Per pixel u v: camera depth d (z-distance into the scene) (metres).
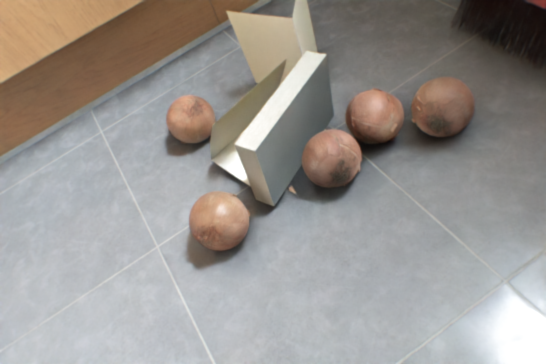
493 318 0.430
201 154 0.677
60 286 0.600
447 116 0.523
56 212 0.689
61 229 0.664
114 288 0.574
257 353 0.473
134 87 0.834
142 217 0.634
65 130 0.813
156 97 0.796
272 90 0.631
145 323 0.531
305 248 0.532
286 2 0.864
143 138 0.738
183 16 0.813
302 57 0.570
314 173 0.533
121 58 0.802
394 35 0.718
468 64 0.636
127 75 0.828
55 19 0.649
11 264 0.650
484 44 0.651
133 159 0.713
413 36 0.704
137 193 0.665
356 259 0.505
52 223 0.677
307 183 0.589
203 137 0.666
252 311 0.503
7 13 0.613
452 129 0.535
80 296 0.581
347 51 0.726
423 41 0.690
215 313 0.514
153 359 0.501
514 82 0.594
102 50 0.776
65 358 0.533
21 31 0.636
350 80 0.684
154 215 0.630
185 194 0.637
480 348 0.418
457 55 0.652
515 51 0.626
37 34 0.649
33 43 0.654
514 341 0.413
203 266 0.556
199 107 0.648
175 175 0.666
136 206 0.650
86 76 0.790
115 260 0.601
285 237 0.548
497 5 0.611
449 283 0.461
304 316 0.483
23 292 0.612
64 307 0.578
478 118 0.575
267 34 0.627
